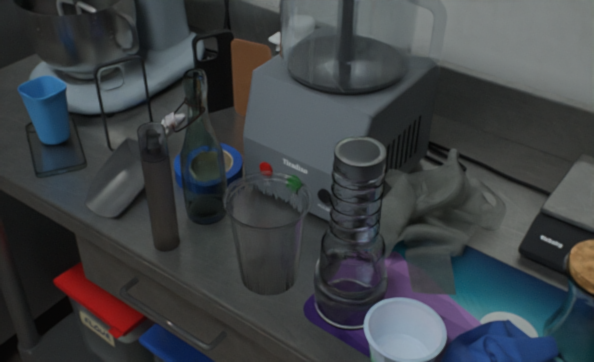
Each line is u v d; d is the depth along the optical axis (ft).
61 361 5.443
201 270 3.255
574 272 2.672
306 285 3.183
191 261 3.301
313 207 3.487
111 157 3.720
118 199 3.650
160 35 4.615
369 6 4.382
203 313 3.374
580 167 3.607
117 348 5.060
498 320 2.879
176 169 3.726
